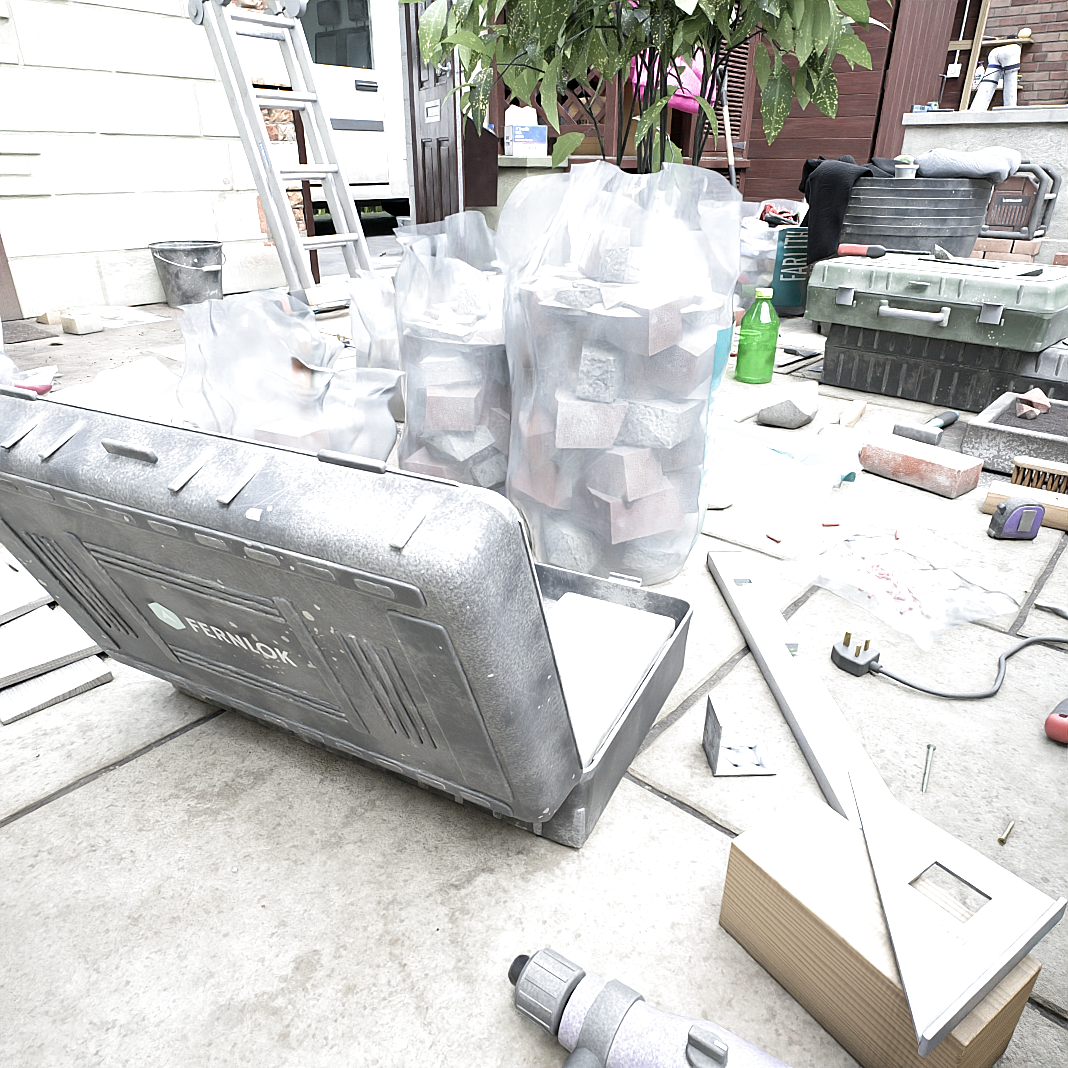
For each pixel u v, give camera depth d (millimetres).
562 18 1846
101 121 3185
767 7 1764
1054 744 904
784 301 3323
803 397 1946
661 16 1754
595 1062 533
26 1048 586
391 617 487
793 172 5160
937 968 532
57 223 3173
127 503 545
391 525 458
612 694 836
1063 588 1234
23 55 2934
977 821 796
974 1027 505
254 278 3877
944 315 1981
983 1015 513
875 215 2671
